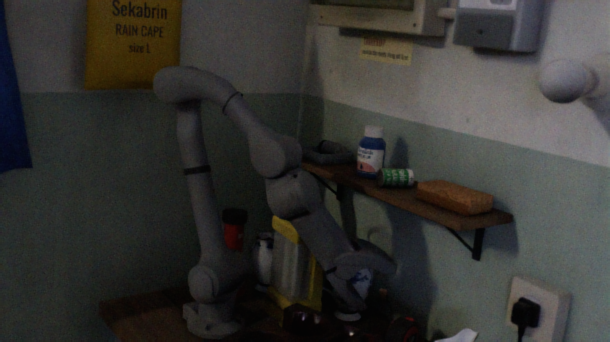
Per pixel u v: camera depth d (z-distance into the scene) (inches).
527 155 41.23
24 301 50.24
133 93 51.37
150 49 48.70
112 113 50.77
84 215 51.39
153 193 54.34
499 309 43.72
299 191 42.11
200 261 46.25
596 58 36.48
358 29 53.46
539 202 40.74
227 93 43.94
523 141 41.41
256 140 42.87
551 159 39.87
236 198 59.15
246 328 41.34
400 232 50.94
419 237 49.31
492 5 39.90
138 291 55.66
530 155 41.05
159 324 47.84
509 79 41.97
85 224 51.60
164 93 45.05
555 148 39.61
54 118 48.35
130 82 48.70
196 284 45.39
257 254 53.15
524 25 38.75
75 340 53.40
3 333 49.89
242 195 59.45
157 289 56.67
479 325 45.18
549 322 39.10
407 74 49.28
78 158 50.07
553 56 39.34
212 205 46.38
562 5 38.66
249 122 43.50
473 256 44.93
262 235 55.08
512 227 42.48
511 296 41.20
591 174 37.83
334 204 57.44
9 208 48.01
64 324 52.53
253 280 57.11
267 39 57.16
